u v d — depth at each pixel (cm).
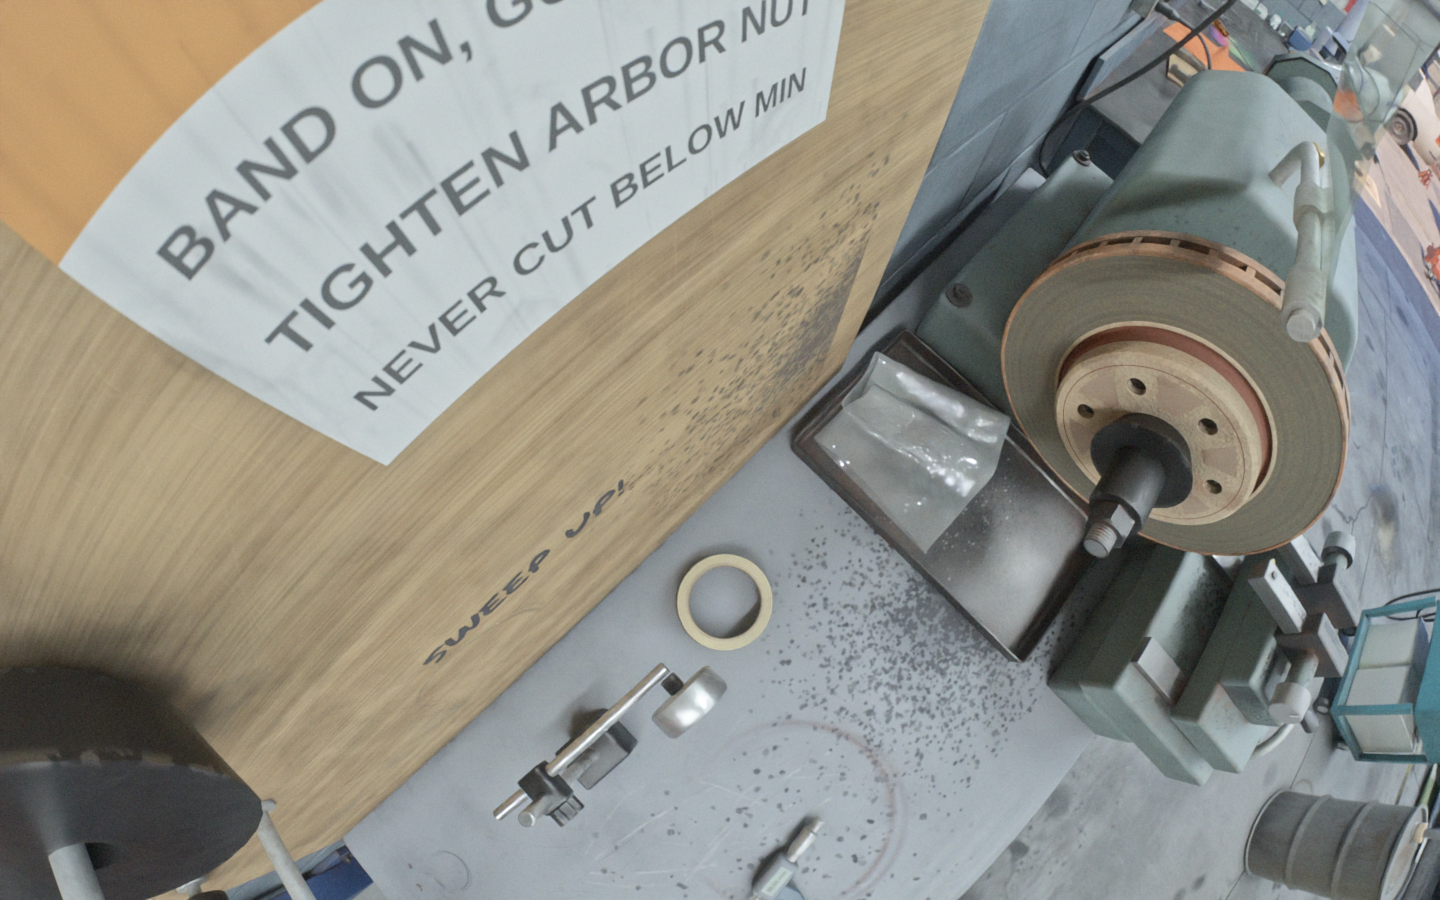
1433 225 232.3
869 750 48.8
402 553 18.0
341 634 17.9
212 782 7.4
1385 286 178.5
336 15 5.2
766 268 25.2
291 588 13.6
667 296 20.2
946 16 18.3
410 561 18.8
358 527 14.8
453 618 26.2
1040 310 34.8
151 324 5.8
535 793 31.7
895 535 56.0
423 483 16.2
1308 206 15.5
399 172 8.4
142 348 5.8
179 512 8.4
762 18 12.0
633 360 21.9
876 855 44.8
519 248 12.5
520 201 11.4
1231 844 94.9
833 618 53.6
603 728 34.2
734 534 56.6
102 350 5.1
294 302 8.3
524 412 18.3
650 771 48.4
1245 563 37.8
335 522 13.7
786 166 19.3
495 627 33.0
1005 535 55.8
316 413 10.6
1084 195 61.0
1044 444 44.5
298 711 18.5
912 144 26.9
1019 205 72.3
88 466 5.6
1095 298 30.0
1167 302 25.3
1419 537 122.8
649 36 10.2
